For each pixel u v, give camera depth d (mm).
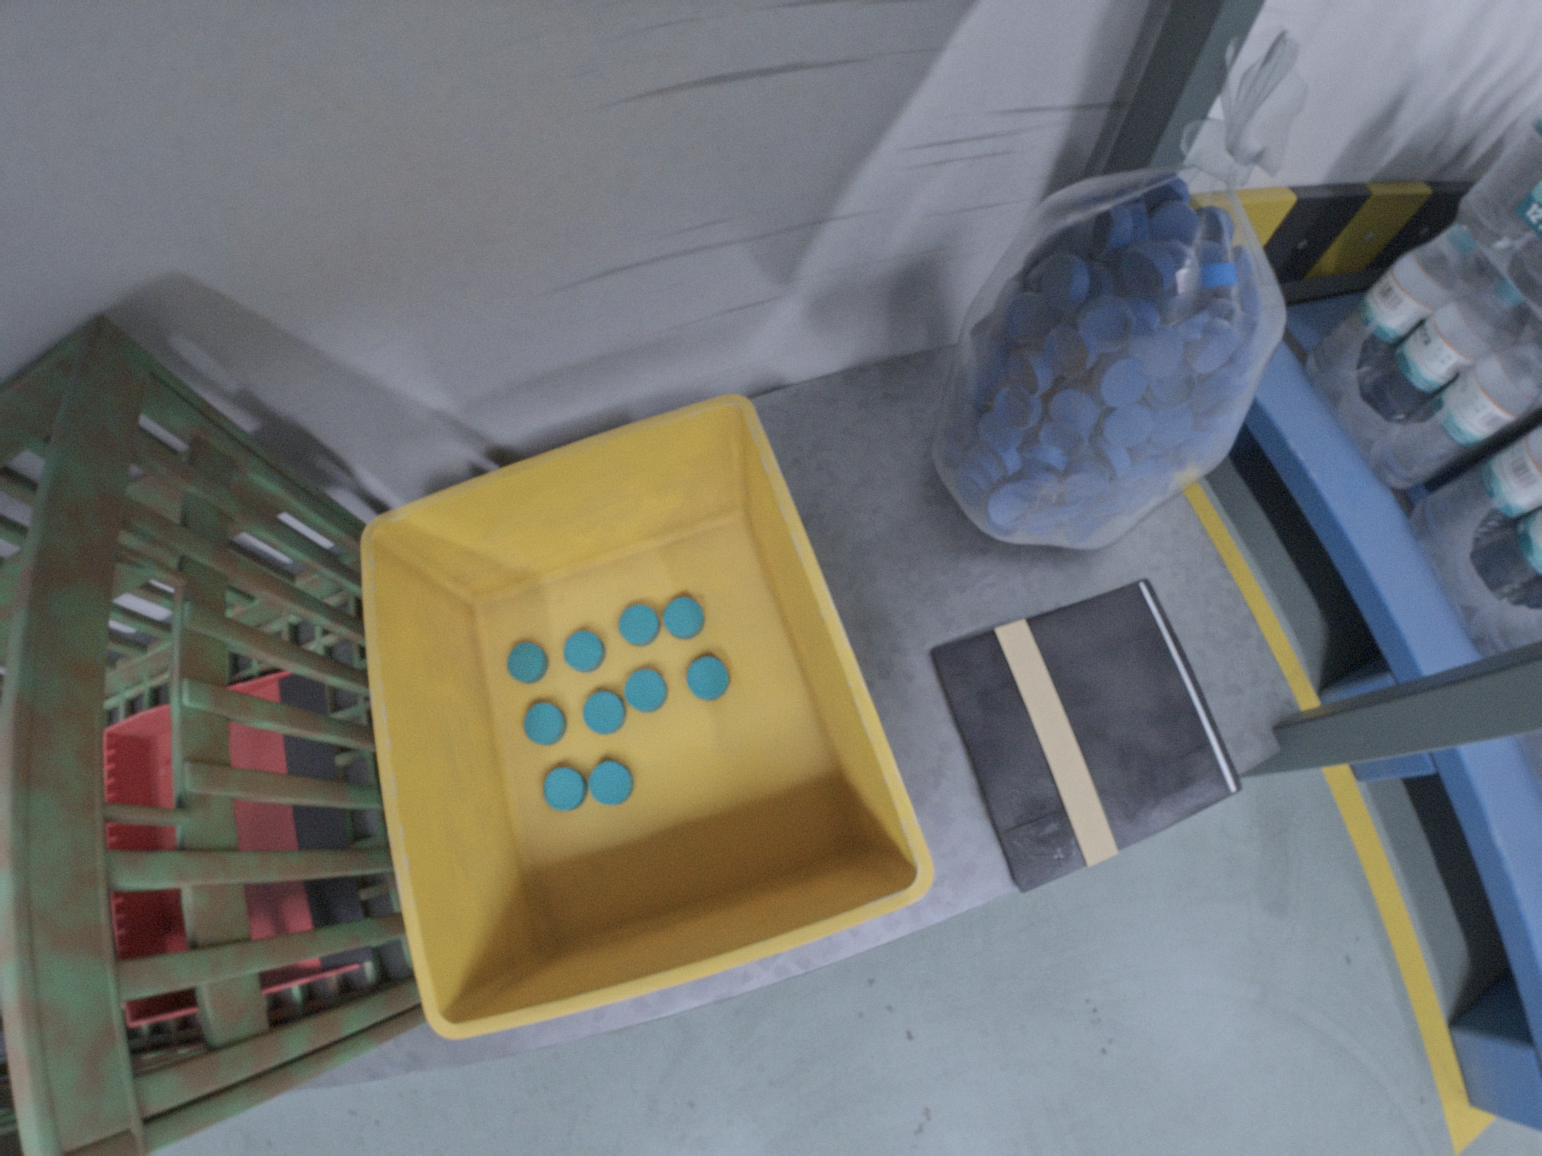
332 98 217
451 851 315
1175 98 297
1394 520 498
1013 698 414
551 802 392
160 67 167
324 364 351
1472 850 407
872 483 488
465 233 314
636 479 398
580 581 462
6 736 129
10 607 295
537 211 319
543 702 429
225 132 206
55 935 121
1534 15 277
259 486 314
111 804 159
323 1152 451
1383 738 302
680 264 393
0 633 307
